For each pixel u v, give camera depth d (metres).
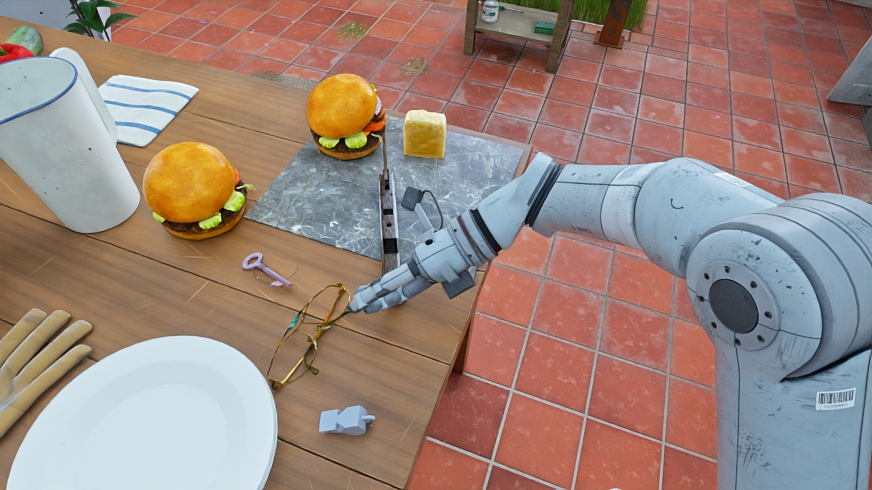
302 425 0.514
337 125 0.719
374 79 2.279
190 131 0.821
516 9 2.446
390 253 0.636
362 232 0.684
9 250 0.651
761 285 0.243
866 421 0.259
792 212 0.256
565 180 0.430
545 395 1.323
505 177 0.764
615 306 1.511
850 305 0.227
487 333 1.440
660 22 2.723
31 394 0.513
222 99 0.881
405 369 0.558
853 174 1.940
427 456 1.214
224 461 0.473
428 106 2.153
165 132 0.818
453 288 0.524
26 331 0.563
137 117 0.826
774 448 0.274
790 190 1.869
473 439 1.243
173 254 0.654
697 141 2.046
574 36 2.591
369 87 0.738
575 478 1.191
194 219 0.624
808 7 2.911
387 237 0.647
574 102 2.202
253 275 0.636
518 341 1.425
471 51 2.413
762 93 2.295
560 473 1.196
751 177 1.911
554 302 1.515
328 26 2.594
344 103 0.717
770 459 0.278
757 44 2.597
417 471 1.191
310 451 0.500
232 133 0.820
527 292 1.536
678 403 1.317
